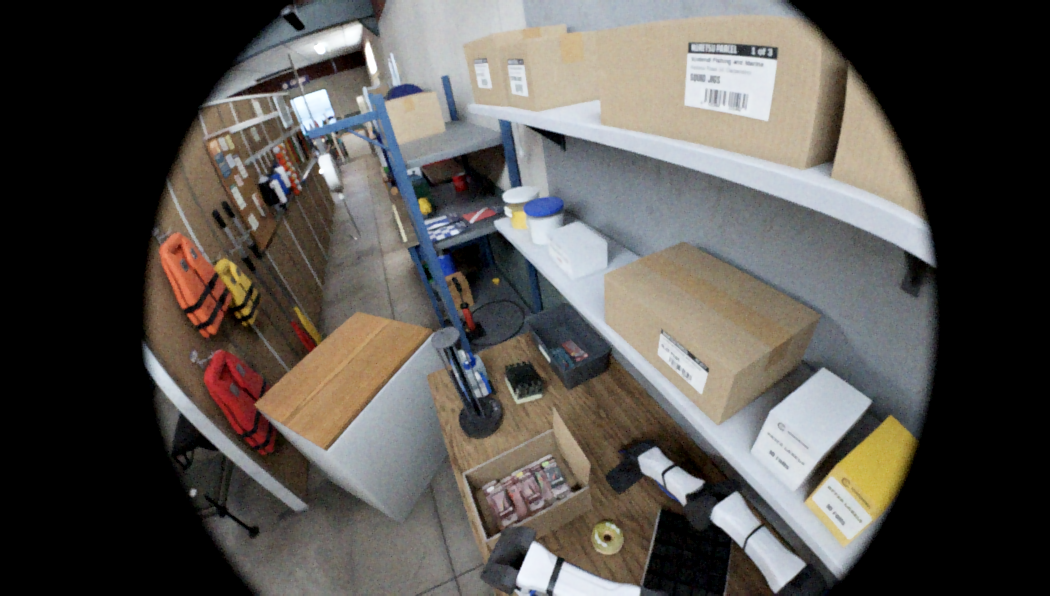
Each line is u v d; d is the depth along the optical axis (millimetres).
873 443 344
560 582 484
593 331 1380
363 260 4533
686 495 731
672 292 583
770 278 576
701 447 976
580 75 659
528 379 1279
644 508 952
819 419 384
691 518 713
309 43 6437
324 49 8005
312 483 2065
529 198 1082
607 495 998
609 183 916
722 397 477
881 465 322
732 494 645
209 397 1468
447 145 1465
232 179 2432
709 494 659
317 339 3008
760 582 750
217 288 1688
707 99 320
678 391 570
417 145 1596
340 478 1730
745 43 260
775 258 553
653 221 812
